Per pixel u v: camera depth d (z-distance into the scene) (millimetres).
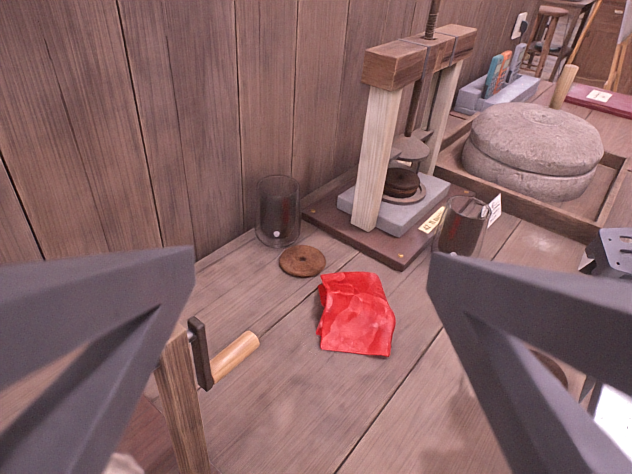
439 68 745
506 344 78
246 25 633
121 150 558
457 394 580
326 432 526
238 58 647
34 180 488
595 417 550
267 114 752
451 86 844
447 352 635
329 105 891
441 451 516
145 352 77
